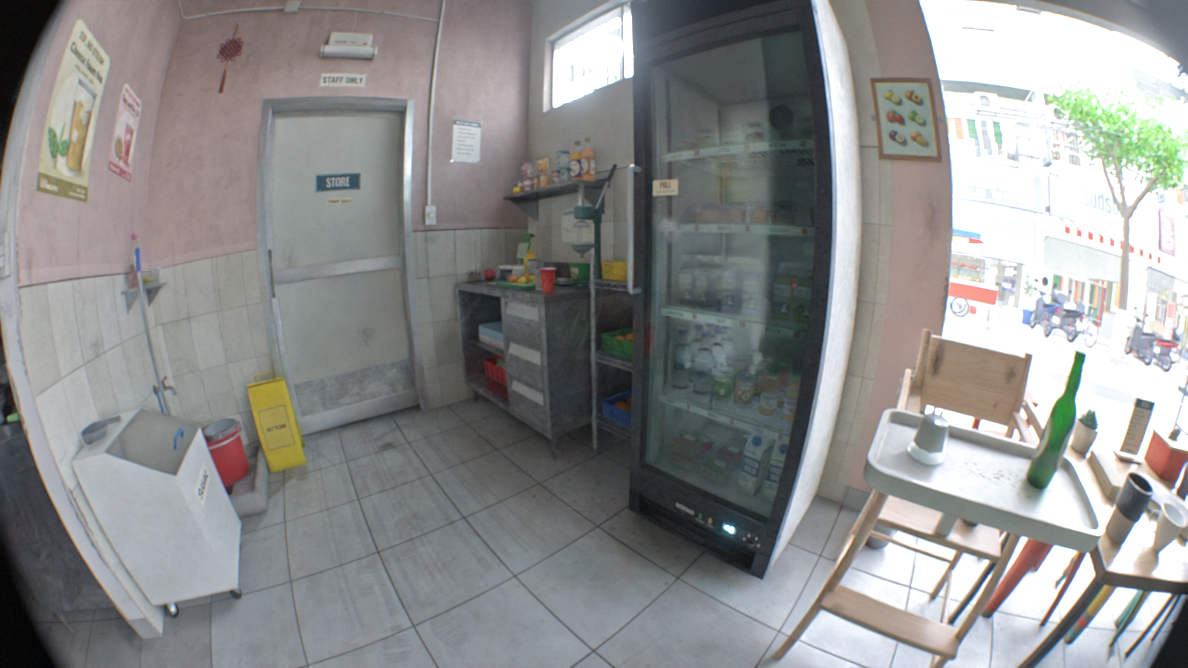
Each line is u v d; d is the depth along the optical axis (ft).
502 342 6.903
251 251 4.462
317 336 5.990
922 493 1.117
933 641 1.256
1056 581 1.299
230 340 4.380
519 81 7.597
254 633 1.777
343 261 6.149
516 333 5.893
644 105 3.254
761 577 3.179
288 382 5.601
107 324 1.615
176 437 1.905
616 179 6.459
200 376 3.937
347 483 4.786
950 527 1.497
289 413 4.937
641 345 3.885
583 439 6.688
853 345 4.061
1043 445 0.842
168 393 3.332
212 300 4.011
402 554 3.610
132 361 2.233
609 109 6.216
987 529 1.397
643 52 3.075
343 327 6.378
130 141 1.576
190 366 3.761
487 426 7.096
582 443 6.559
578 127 6.891
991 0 1.484
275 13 3.184
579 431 6.987
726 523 3.442
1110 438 2.676
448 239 7.371
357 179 5.971
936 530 1.581
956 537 1.472
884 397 3.813
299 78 4.181
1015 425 1.564
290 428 4.919
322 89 4.605
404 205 6.490
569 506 4.834
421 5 5.304
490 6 6.405
